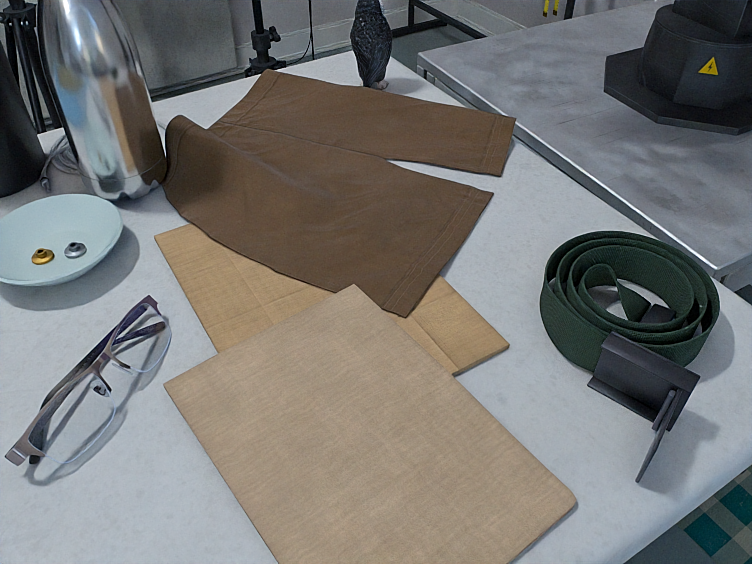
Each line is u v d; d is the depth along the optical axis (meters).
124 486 0.354
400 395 0.390
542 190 0.561
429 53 0.825
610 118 0.702
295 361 0.410
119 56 0.471
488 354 0.419
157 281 0.477
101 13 0.452
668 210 0.579
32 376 0.411
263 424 0.375
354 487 0.348
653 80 0.725
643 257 0.455
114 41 0.464
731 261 0.528
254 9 1.196
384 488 0.348
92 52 0.456
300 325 0.433
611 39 0.862
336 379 0.399
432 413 0.382
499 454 0.364
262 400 0.388
